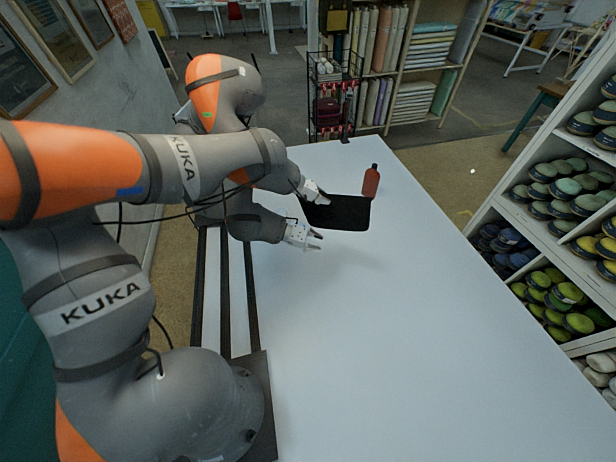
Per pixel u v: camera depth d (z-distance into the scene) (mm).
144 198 403
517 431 702
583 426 710
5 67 1158
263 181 593
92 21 1934
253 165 555
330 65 1950
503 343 856
